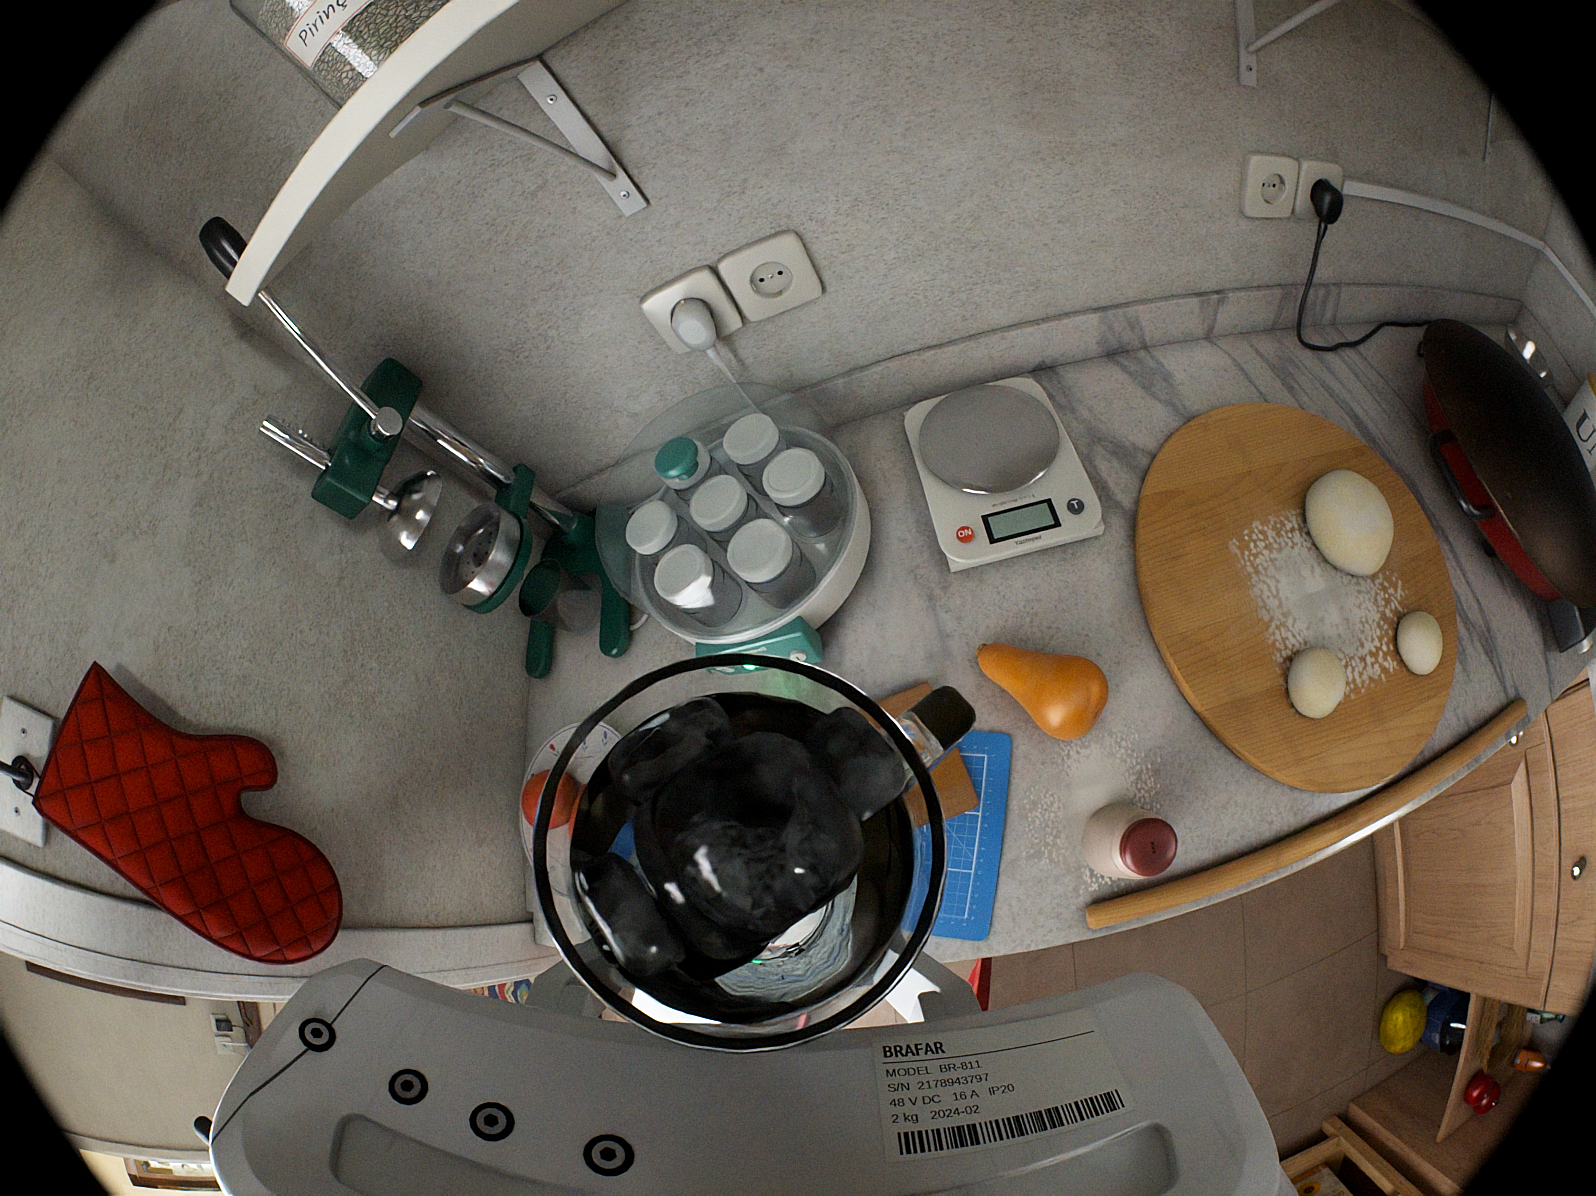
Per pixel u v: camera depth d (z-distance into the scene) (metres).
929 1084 0.065
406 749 0.460
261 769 0.264
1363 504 0.262
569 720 0.609
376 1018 0.061
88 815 0.101
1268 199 0.256
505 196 0.298
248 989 0.193
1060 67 0.211
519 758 0.615
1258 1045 0.624
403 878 0.405
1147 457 0.439
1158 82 0.194
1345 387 0.344
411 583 0.513
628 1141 0.052
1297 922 0.714
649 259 0.390
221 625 0.281
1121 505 0.437
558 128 0.253
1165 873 0.317
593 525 0.682
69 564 0.125
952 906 0.377
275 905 0.235
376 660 0.449
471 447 0.501
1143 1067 0.059
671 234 0.369
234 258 0.177
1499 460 0.144
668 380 0.530
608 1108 0.058
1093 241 0.370
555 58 0.198
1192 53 0.151
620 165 0.297
